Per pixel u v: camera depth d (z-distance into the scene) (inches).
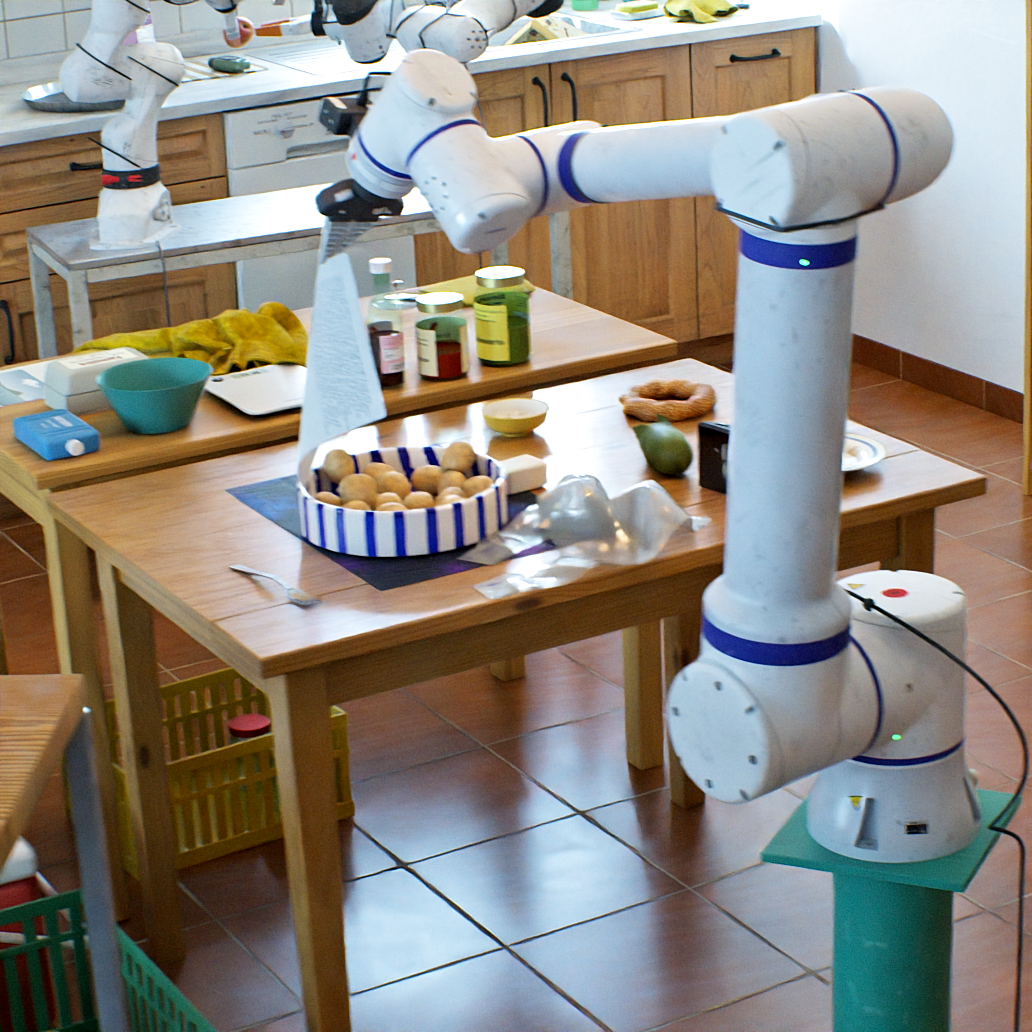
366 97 125.22
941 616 111.12
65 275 203.63
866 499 138.63
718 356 266.32
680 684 109.34
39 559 221.64
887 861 113.57
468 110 118.67
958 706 113.40
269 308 170.00
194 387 152.14
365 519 132.80
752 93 256.76
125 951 138.16
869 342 262.29
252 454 151.20
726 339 266.25
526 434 152.03
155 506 143.36
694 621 166.33
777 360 101.59
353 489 135.40
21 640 204.15
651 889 159.98
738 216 99.87
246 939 156.31
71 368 157.54
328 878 129.49
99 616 208.30
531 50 242.98
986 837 115.28
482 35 212.50
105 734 155.13
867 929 116.41
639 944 153.47
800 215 98.54
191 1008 130.13
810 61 259.14
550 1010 146.71
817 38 259.63
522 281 161.85
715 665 107.56
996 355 245.34
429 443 151.50
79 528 141.76
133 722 148.13
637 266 255.48
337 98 125.45
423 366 160.41
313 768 127.23
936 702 112.23
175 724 176.16
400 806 172.85
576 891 160.24
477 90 241.36
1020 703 183.33
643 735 175.41
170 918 153.01
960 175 244.33
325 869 129.25
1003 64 235.26
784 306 100.64
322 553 134.89
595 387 160.47
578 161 117.58
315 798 127.78
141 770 149.26
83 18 244.21
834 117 99.12
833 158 98.32
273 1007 148.43
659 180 113.64
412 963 152.64
